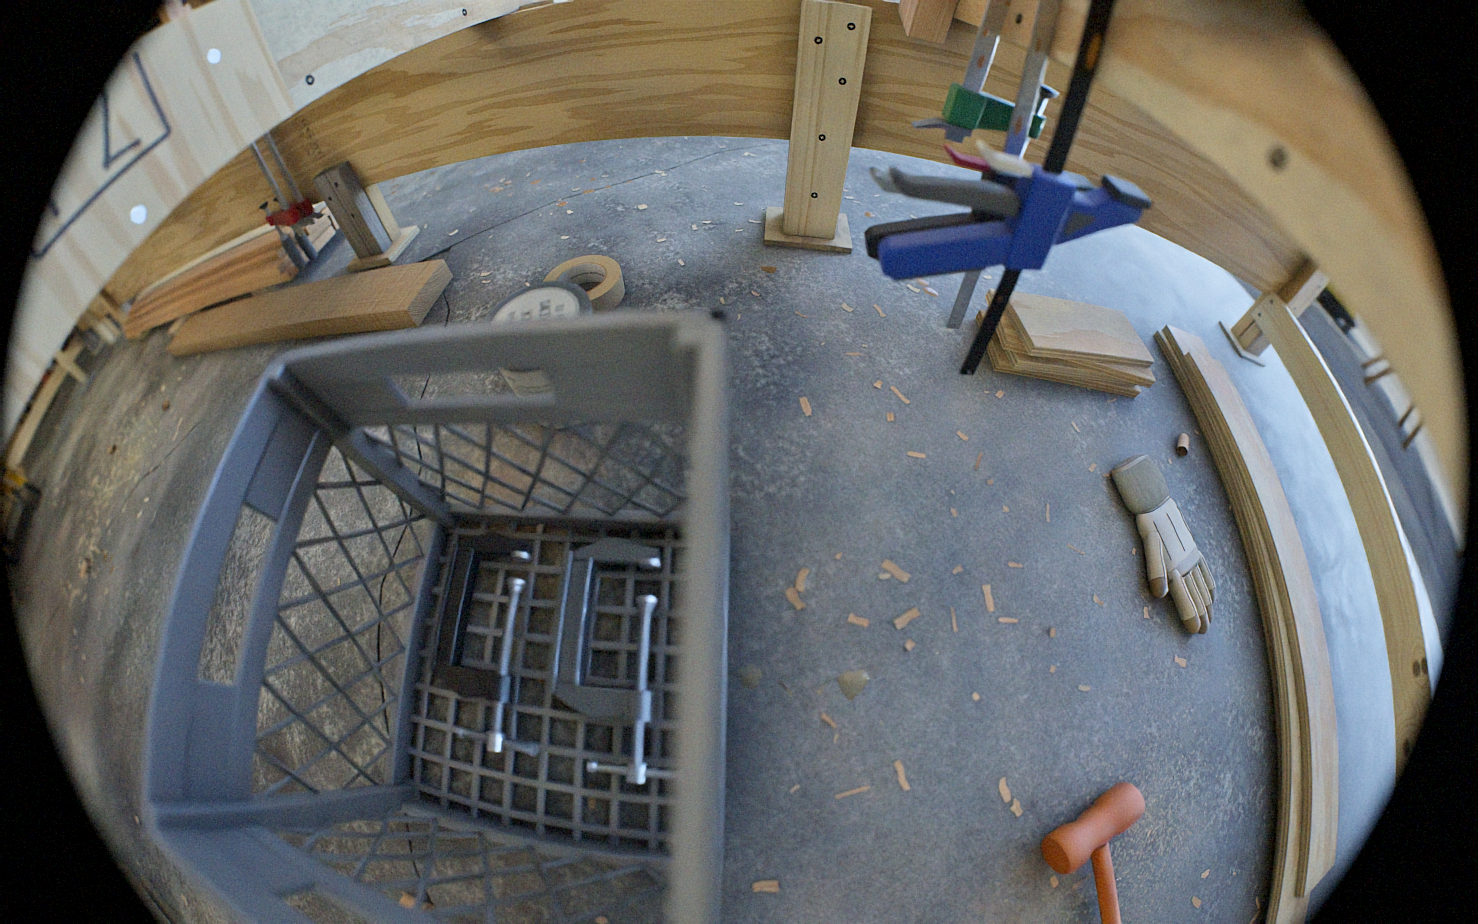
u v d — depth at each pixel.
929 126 0.318
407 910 0.120
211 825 0.088
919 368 0.557
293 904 0.190
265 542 0.414
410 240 0.752
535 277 0.654
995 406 0.529
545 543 0.435
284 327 0.589
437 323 0.609
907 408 0.523
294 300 0.623
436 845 0.273
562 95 0.504
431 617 0.389
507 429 0.286
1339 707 0.241
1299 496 0.455
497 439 0.498
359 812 0.216
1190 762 0.284
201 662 0.314
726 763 0.336
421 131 0.521
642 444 0.494
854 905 0.265
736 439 0.498
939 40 0.345
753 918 0.262
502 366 0.221
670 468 0.480
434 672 0.342
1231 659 0.337
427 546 0.397
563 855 0.265
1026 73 0.205
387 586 0.402
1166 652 0.357
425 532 0.436
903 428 0.508
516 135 0.557
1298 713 0.244
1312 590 0.311
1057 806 0.292
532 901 0.258
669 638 0.392
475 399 0.258
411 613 0.362
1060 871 0.238
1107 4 0.109
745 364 0.553
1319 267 0.059
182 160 0.100
